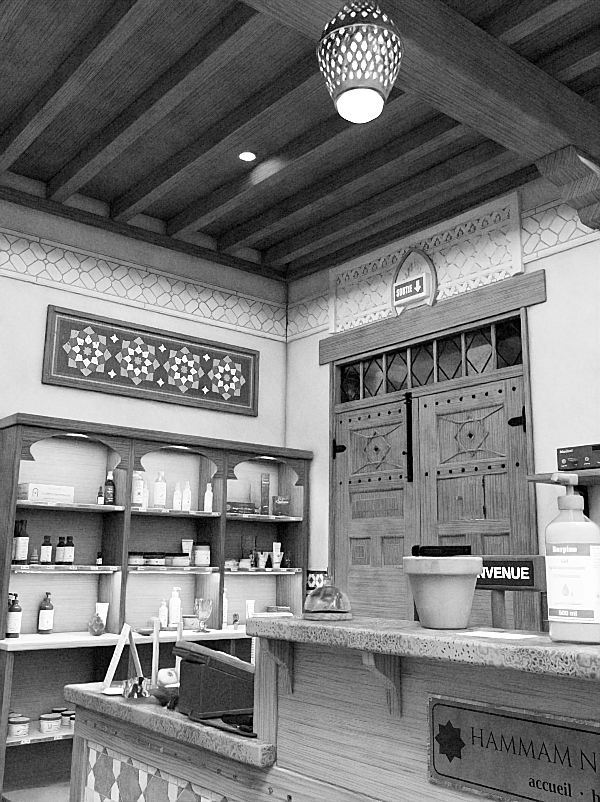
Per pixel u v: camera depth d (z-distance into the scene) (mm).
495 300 3646
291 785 1236
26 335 3838
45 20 2817
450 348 4204
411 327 4044
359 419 4265
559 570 938
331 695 1204
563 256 3411
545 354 3411
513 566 1230
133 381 4157
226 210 4057
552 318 3410
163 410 4258
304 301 4788
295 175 3910
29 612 3629
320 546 4372
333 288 4564
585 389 3237
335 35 1798
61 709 3585
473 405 3677
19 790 3398
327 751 1194
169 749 1519
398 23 2369
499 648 910
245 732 1332
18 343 3806
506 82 2704
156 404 4236
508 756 948
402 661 1104
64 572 3761
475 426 3666
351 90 1795
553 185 3505
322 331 4630
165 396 4253
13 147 3478
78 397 3960
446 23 2530
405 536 3890
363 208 4164
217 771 1384
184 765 1472
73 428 3621
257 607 4429
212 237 4649
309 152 3479
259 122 3247
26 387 3798
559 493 3262
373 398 4204
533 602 3283
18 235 3878
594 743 868
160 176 3811
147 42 2928
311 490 4501
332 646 1130
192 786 1458
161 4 2728
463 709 1009
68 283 4010
